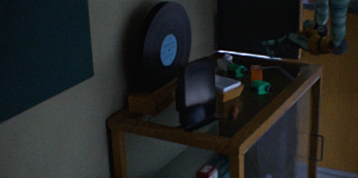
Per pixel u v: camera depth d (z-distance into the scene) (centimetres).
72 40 153.8
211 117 177.5
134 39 188.8
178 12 191.3
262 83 193.9
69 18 151.5
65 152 166.6
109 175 187.3
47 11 143.9
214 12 235.3
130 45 187.4
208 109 174.7
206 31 231.5
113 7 176.7
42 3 142.0
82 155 173.7
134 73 191.6
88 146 175.6
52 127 160.2
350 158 333.9
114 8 177.2
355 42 311.5
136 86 193.7
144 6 191.1
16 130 148.3
